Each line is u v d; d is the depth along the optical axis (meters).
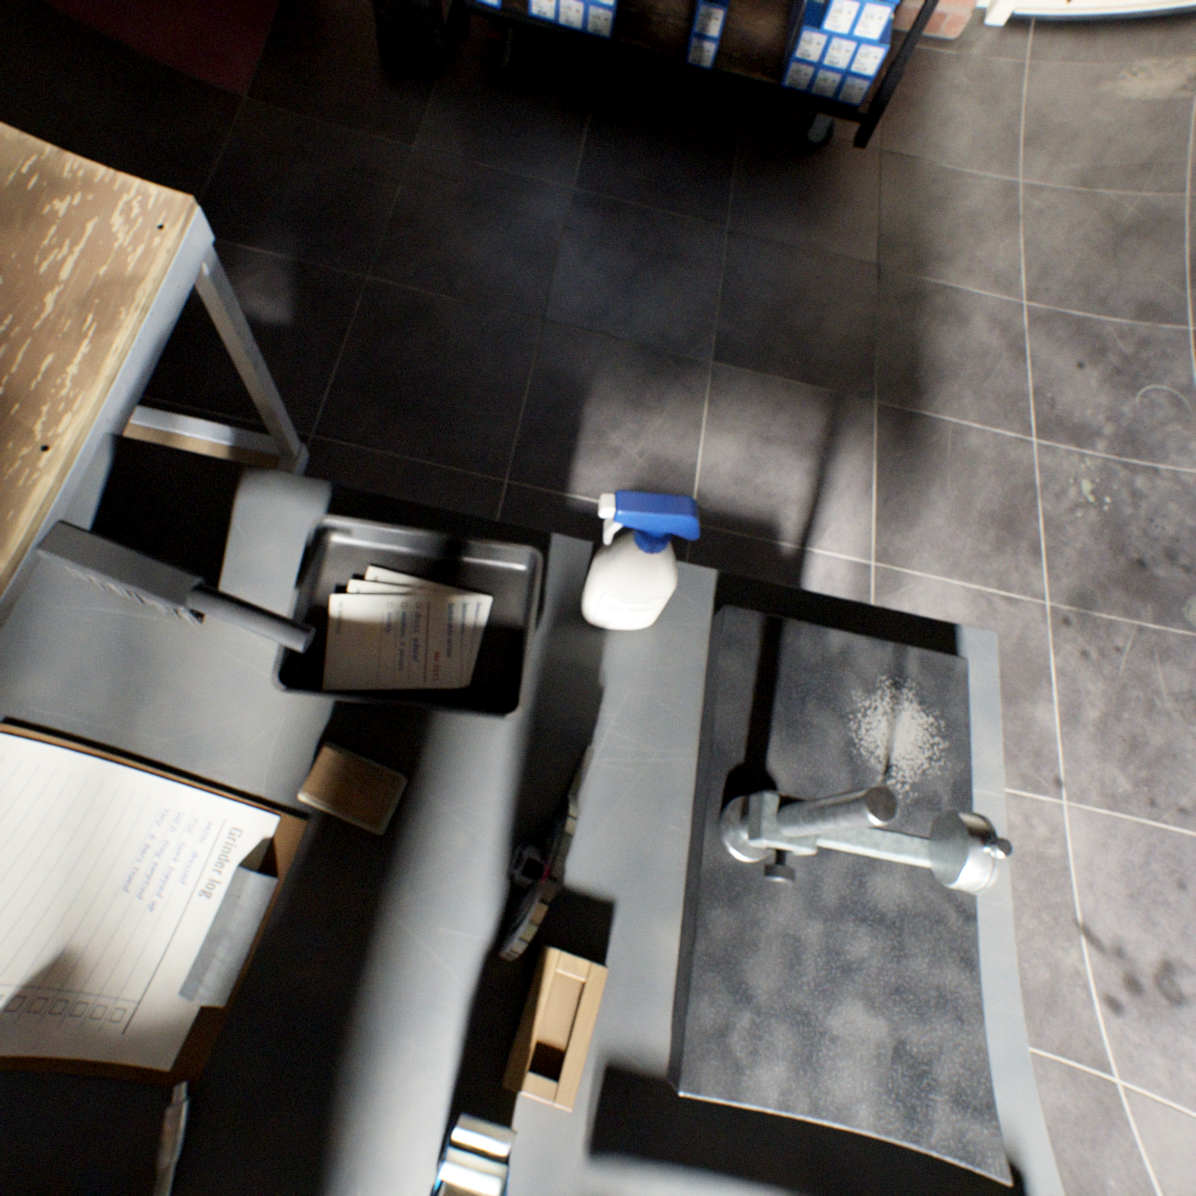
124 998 0.652
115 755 0.719
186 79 2.082
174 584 0.722
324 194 2.021
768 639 0.794
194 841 0.700
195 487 0.829
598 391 1.920
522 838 0.746
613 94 2.323
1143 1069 1.529
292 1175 0.630
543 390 1.897
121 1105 0.635
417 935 0.703
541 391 1.895
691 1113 0.683
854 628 0.883
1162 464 2.093
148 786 0.711
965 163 2.435
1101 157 2.502
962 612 1.838
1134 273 2.343
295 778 0.737
